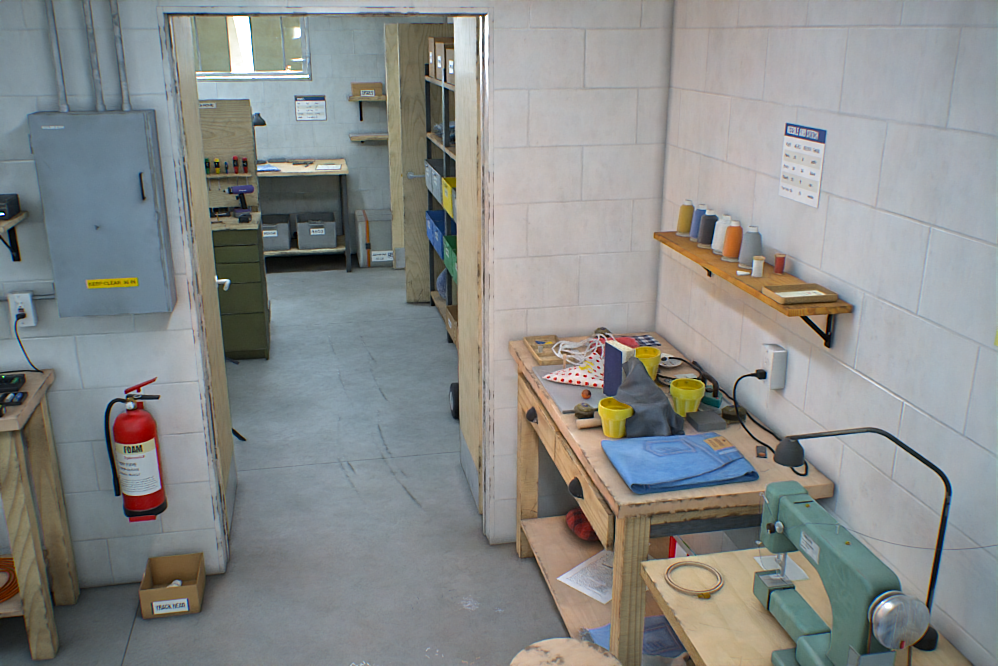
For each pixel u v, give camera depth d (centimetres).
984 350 182.9
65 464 333.7
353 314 687.8
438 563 366.0
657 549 342.1
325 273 804.3
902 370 209.2
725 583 220.0
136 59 295.9
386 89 834.1
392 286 762.9
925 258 198.8
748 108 273.9
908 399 207.7
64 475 334.9
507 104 323.4
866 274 220.5
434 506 409.9
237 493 421.8
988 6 175.9
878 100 211.5
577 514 349.5
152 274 305.8
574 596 313.8
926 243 198.2
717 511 238.0
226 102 573.0
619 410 260.6
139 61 296.2
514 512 376.6
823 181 236.4
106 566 349.4
